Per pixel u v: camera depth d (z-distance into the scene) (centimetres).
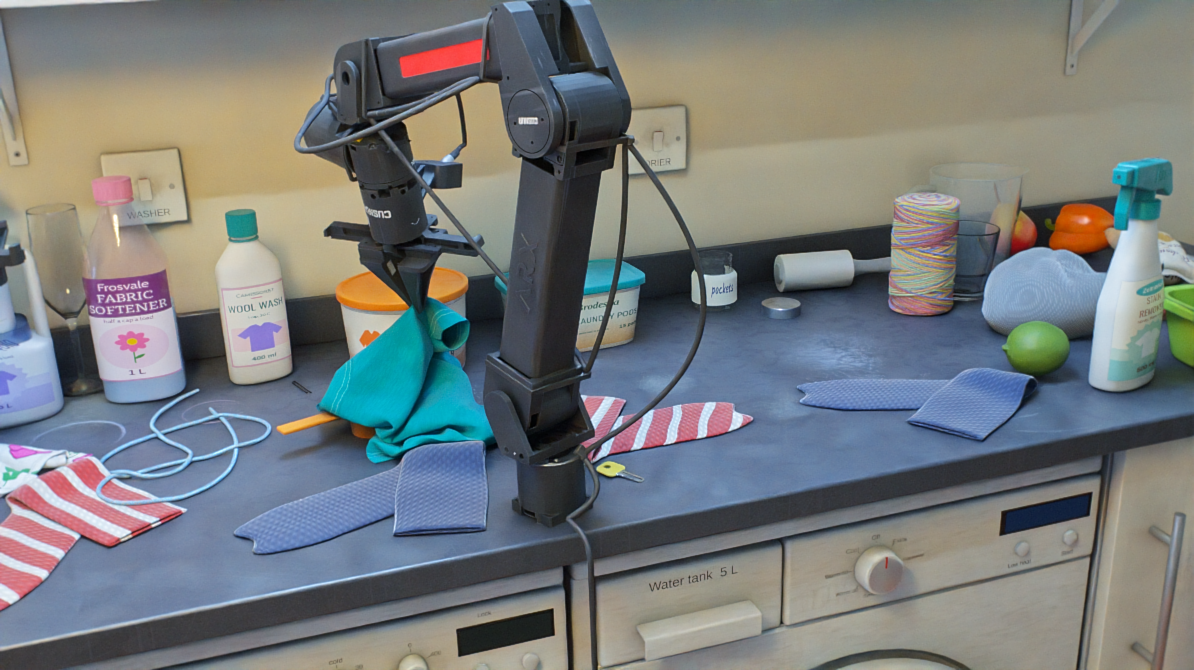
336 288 139.5
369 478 114.8
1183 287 139.9
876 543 120.3
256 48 141.2
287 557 101.6
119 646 93.1
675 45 158.5
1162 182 125.4
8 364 127.6
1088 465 127.0
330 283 152.9
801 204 172.3
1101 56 181.8
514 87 90.8
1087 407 126.4
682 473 114.5
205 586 97.5
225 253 135.8
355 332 137.1
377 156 110.2
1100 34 180.5
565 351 102.7
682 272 167.5
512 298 100.3
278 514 108.3
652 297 167.3
